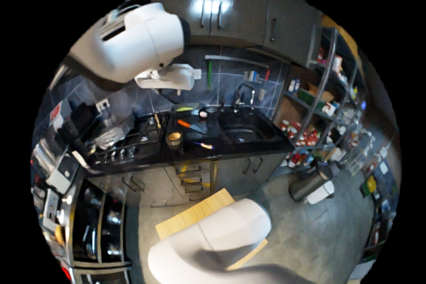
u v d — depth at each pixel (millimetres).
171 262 97
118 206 914
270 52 462
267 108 1026
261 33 252
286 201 1285
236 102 838
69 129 274
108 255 447
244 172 819
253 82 778
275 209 1219
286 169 1488
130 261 660
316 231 950
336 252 605
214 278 63
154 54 86
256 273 58
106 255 434
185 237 140
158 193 829
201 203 545
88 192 557
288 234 997
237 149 589
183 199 1020
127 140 601
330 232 875
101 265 265
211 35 272
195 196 1008
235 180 897
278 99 948
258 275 55
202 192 960
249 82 776
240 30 249
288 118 1181
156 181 682
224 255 122
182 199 1016
